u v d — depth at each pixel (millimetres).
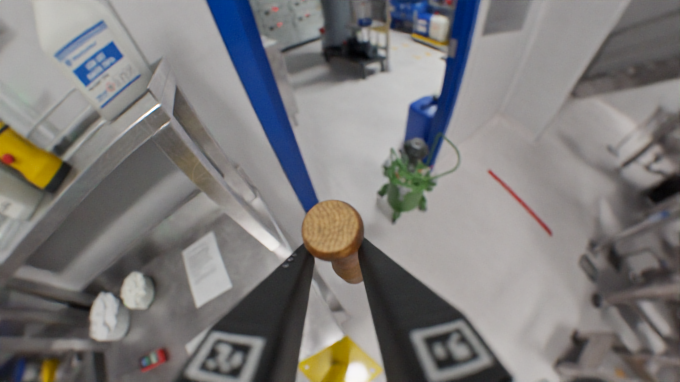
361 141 1859
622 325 572
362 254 100
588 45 678
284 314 51
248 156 551
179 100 277
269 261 465
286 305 55
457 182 1506
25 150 85
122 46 134
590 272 857
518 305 936
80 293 345
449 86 940
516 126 1695
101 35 108
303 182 770
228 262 474
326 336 363
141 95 184
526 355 748
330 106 2211
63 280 325
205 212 528
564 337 713
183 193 490
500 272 1086
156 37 225
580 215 1108
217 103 395
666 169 988
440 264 1210
